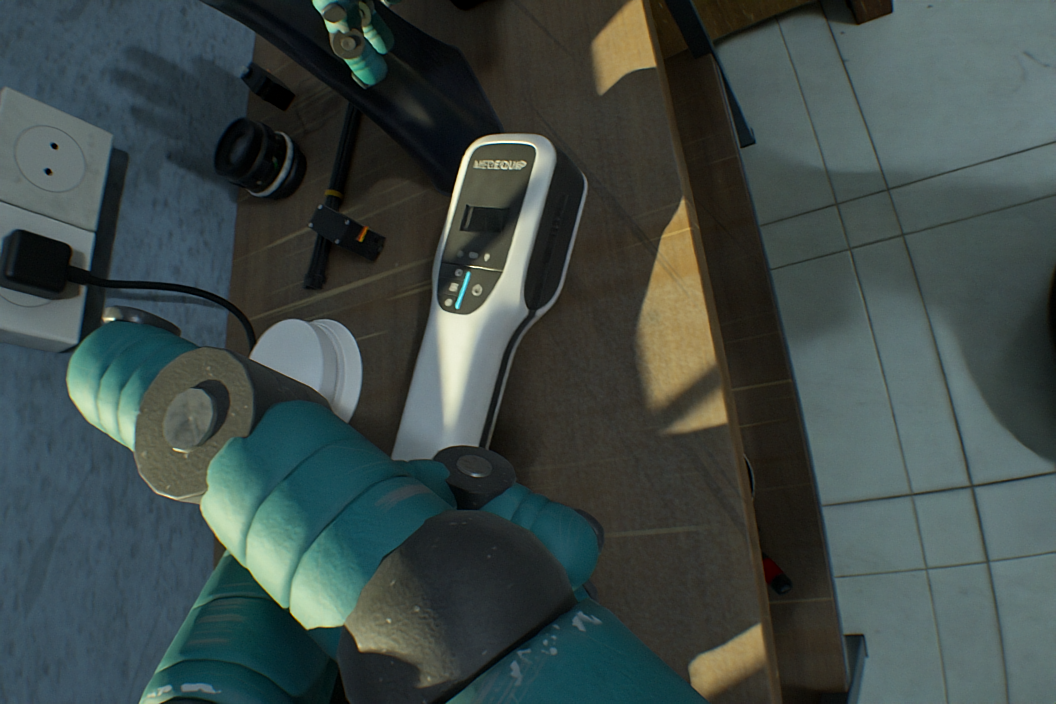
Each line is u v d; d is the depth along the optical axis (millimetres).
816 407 999
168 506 477
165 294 521
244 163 494
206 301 555
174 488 62
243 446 61
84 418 438
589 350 349
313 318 487
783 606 689
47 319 399
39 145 418
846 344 997
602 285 355
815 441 986
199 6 624
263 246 550
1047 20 921
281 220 544
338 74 346
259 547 56
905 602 855
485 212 345
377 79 272
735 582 278
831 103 1106
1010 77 941
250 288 544
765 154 1153
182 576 470
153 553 456
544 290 344
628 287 346
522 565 52
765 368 770
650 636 292
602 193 371
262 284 536
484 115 415
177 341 77
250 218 573
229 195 605
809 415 1002
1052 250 857
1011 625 769
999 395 856
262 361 457
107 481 441
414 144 398
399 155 480
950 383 898
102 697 392
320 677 64
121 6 542
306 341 436
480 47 461
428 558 51
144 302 503
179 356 68
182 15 602
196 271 553
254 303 535
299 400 68
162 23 579
